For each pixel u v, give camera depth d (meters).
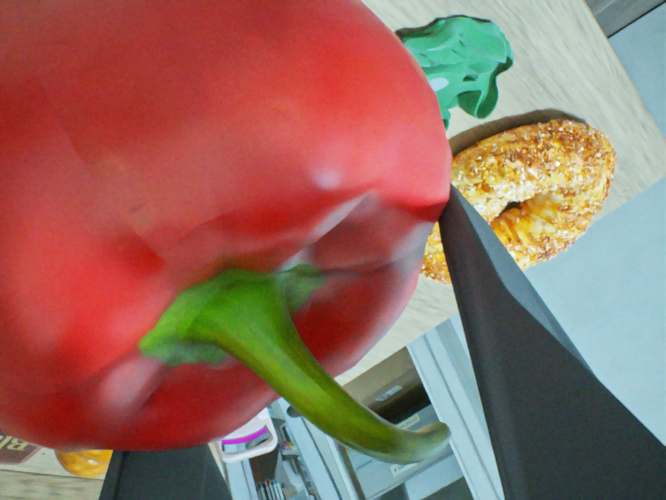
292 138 0.098
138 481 0.145
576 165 0.500
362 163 0.104
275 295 0.121
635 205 1.788
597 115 0.539
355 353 0.143
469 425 1.855
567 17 0.446
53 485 0.702
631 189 0.644
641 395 1.658
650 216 1.764
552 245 0.574
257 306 0.119
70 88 0.097
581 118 0.535
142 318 0.106
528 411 0.093
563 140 0.499
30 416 0.113
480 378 0.101
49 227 0.093
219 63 0.099
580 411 0.088
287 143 0.098
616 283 1.756
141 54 0.100
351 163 0.102
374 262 0.126
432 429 0.137
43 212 0.093
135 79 0.098
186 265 0.101
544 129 0.500
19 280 0.095
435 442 0.135
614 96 0.527
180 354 0.127
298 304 0.134
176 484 0.152
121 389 0.120
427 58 0.428
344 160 0.101
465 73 0.443
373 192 0.111
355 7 0.113
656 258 1.730
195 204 0.096
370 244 0.121
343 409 0.121
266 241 0.103
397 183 0.112
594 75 0.500
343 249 0.122
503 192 0.494
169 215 0.096
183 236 0.097
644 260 1.741
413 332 0.721
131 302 0.101
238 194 0.098
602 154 0.515
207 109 0.097
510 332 0.102
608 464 0.082
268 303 0.120
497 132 0.515
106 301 0.098
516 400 0.095
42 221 0.093
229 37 0.101
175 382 0.132
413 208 0.117
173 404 0.134
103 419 0.121
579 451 0.085
